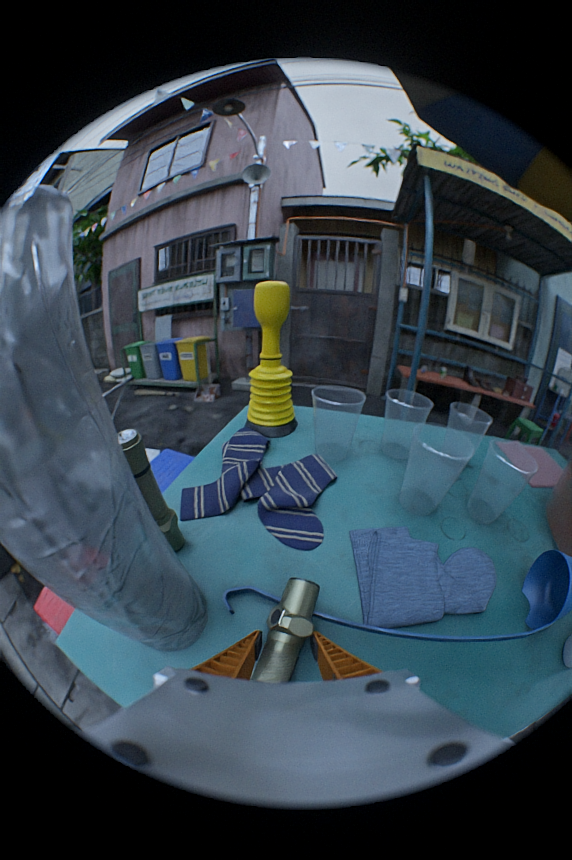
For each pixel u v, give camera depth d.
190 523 0.225
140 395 2.549
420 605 0.140
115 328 2.929
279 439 0.389
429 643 0.117
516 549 0.181
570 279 1.127
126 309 2.716
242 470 0.272
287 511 0.252
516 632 0.094
